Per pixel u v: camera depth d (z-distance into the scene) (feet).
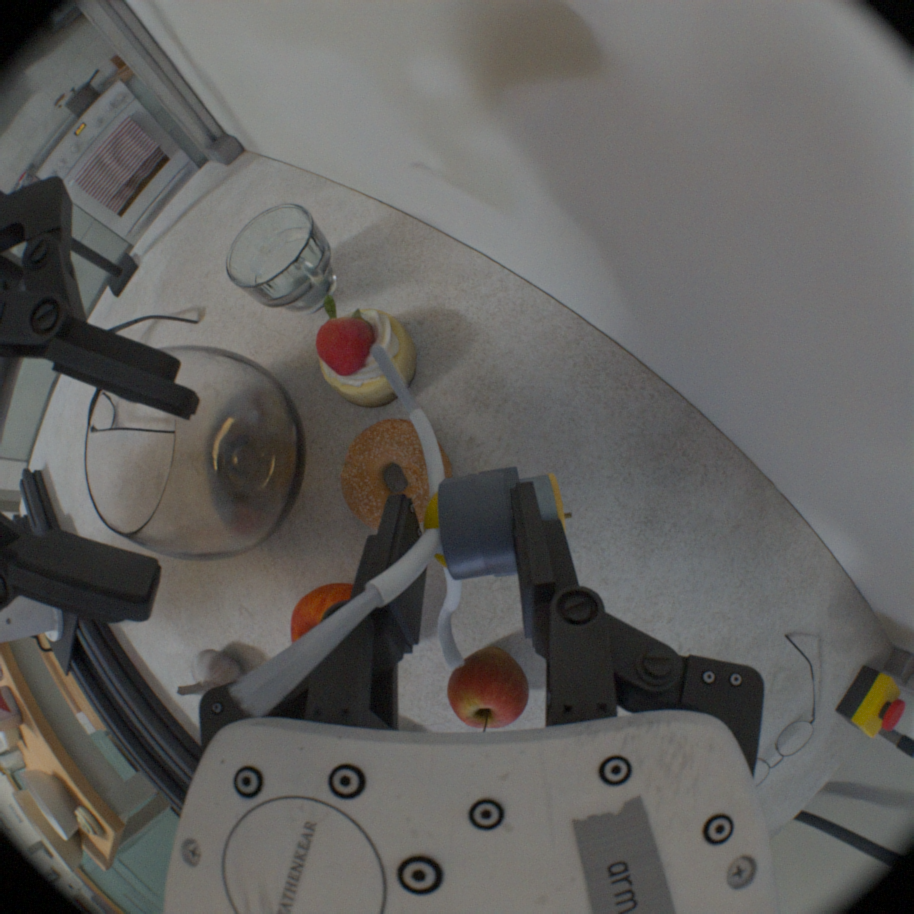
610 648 0.197
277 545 0.943
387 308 0.996
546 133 0.461
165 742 0.765
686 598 0.827
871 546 0.573
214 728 0.178
